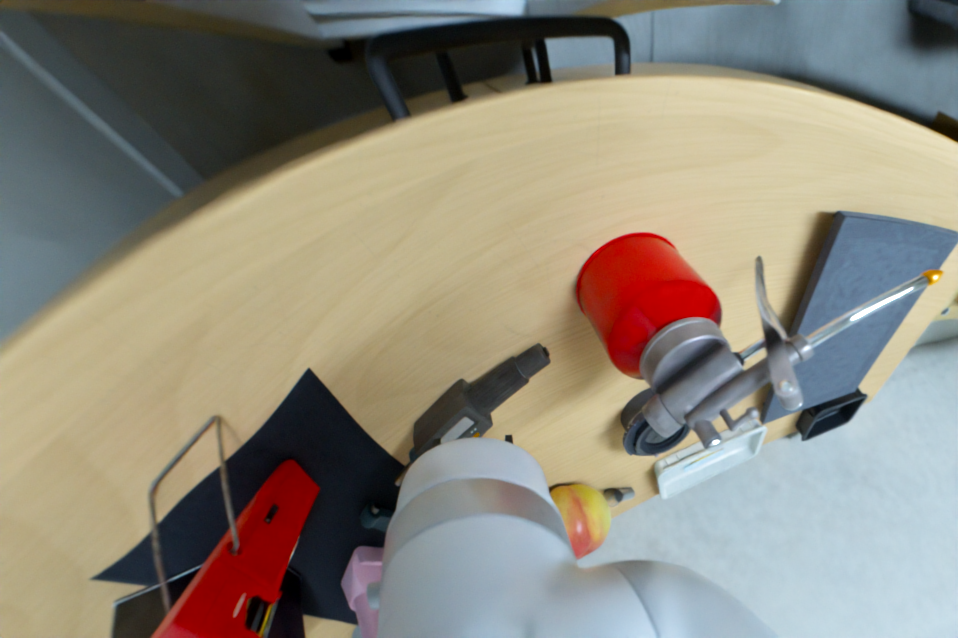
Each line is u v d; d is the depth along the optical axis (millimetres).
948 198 179
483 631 62
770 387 364
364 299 60
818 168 133
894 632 527
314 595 146
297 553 110
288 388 53
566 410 241
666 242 148
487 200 68
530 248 108
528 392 200
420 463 98
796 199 156
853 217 166
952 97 386
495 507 86
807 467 557
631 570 100
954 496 612
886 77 335
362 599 176
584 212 107
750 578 499
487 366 157
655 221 135
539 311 149
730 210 149
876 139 112
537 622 71
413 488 90
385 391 110
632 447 299
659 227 141
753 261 201
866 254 210
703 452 411
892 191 165
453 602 62
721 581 490
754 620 101
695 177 116
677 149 93
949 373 700
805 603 508
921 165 139
